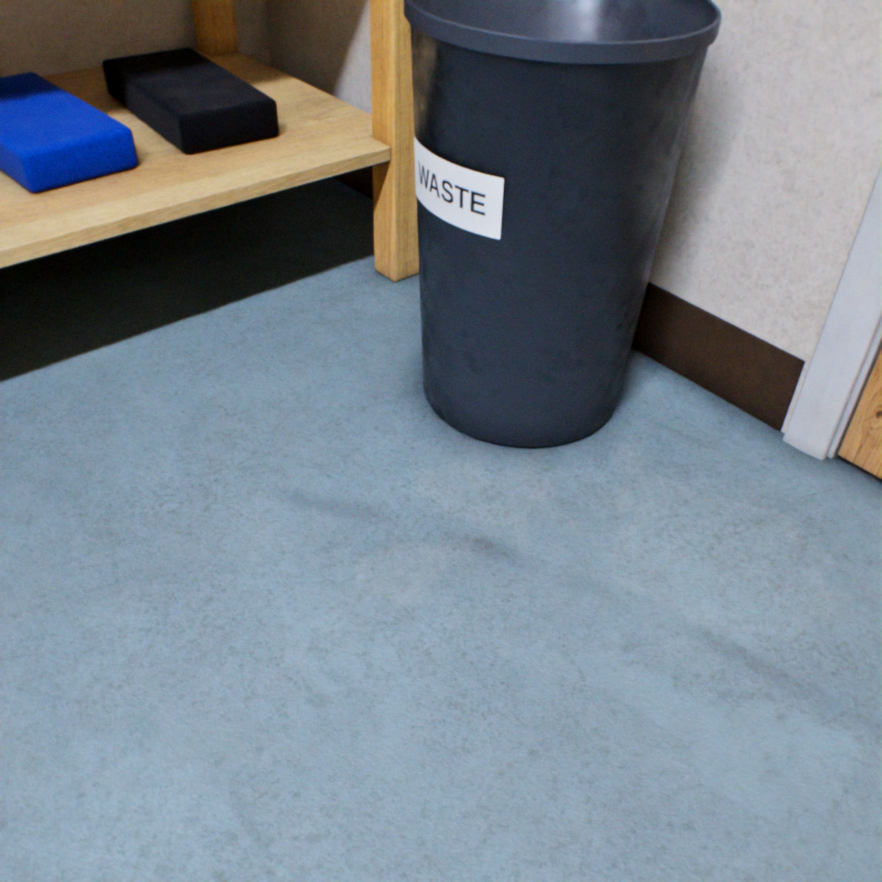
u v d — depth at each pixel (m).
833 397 0.967
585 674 0.771
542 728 0.728
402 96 1.128
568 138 0.760
